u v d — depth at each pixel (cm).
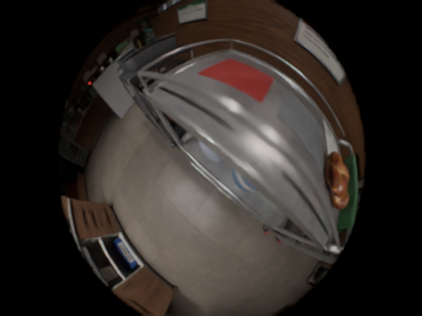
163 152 105.8
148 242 72.1
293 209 9.1
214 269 64.4
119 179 95.1
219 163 47.1
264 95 17.3
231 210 86.3
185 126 15.2
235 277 58.3
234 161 11.8
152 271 54.0
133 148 109.3
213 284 55.2
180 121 15.0
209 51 45.7
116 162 103.3
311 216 9.1
